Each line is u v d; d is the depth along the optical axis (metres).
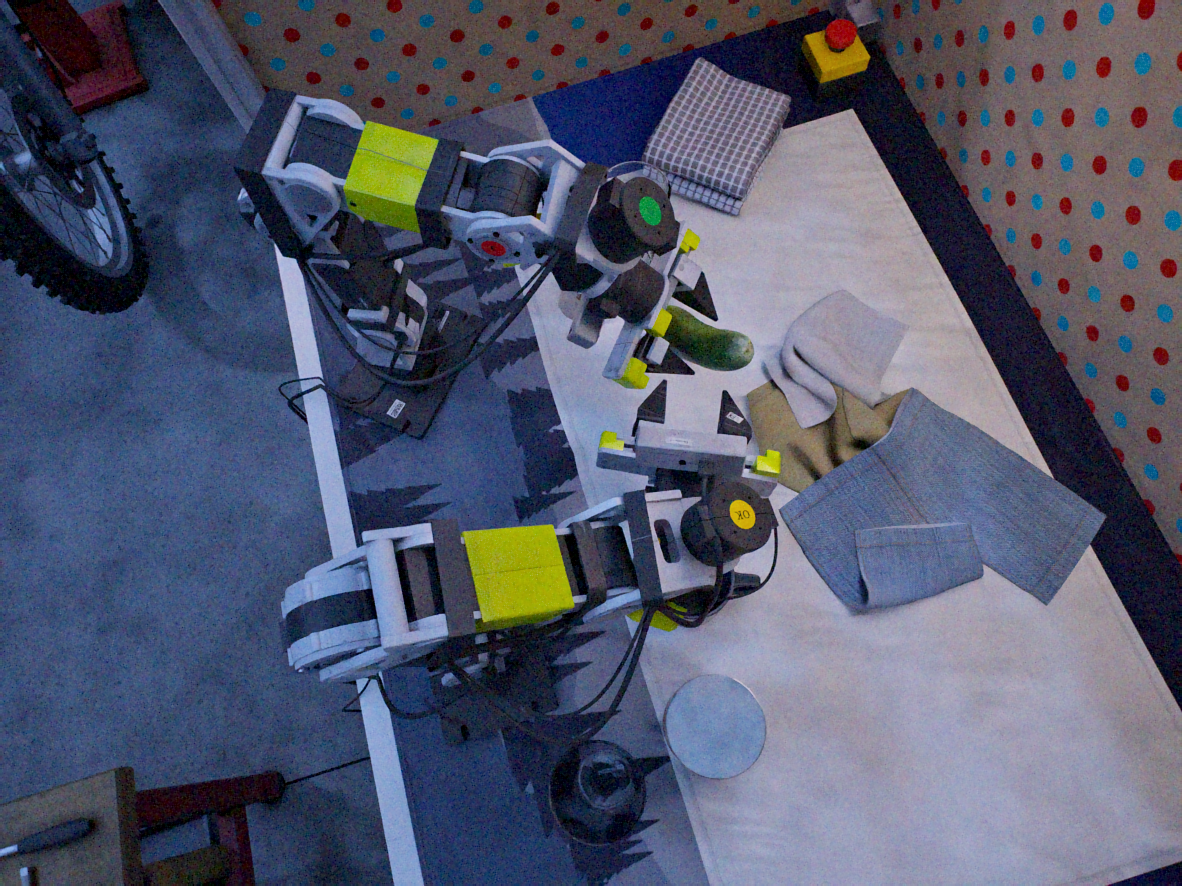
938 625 0.820
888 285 0.958
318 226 0.634
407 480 0.923
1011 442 0.879
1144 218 0.734
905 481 0.846
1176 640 0.797
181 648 1.670
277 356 1.893
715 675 0.725
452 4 0.935
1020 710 0.786
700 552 0.586
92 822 1.024
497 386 0.955
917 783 0.771
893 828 0.760
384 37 0.950
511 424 0.936
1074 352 0.883
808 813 0.770
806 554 0.853
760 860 0.760
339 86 0.995
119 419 1.869
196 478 1.801
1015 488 0.855
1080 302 0.850
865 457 0.840
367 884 1.488
